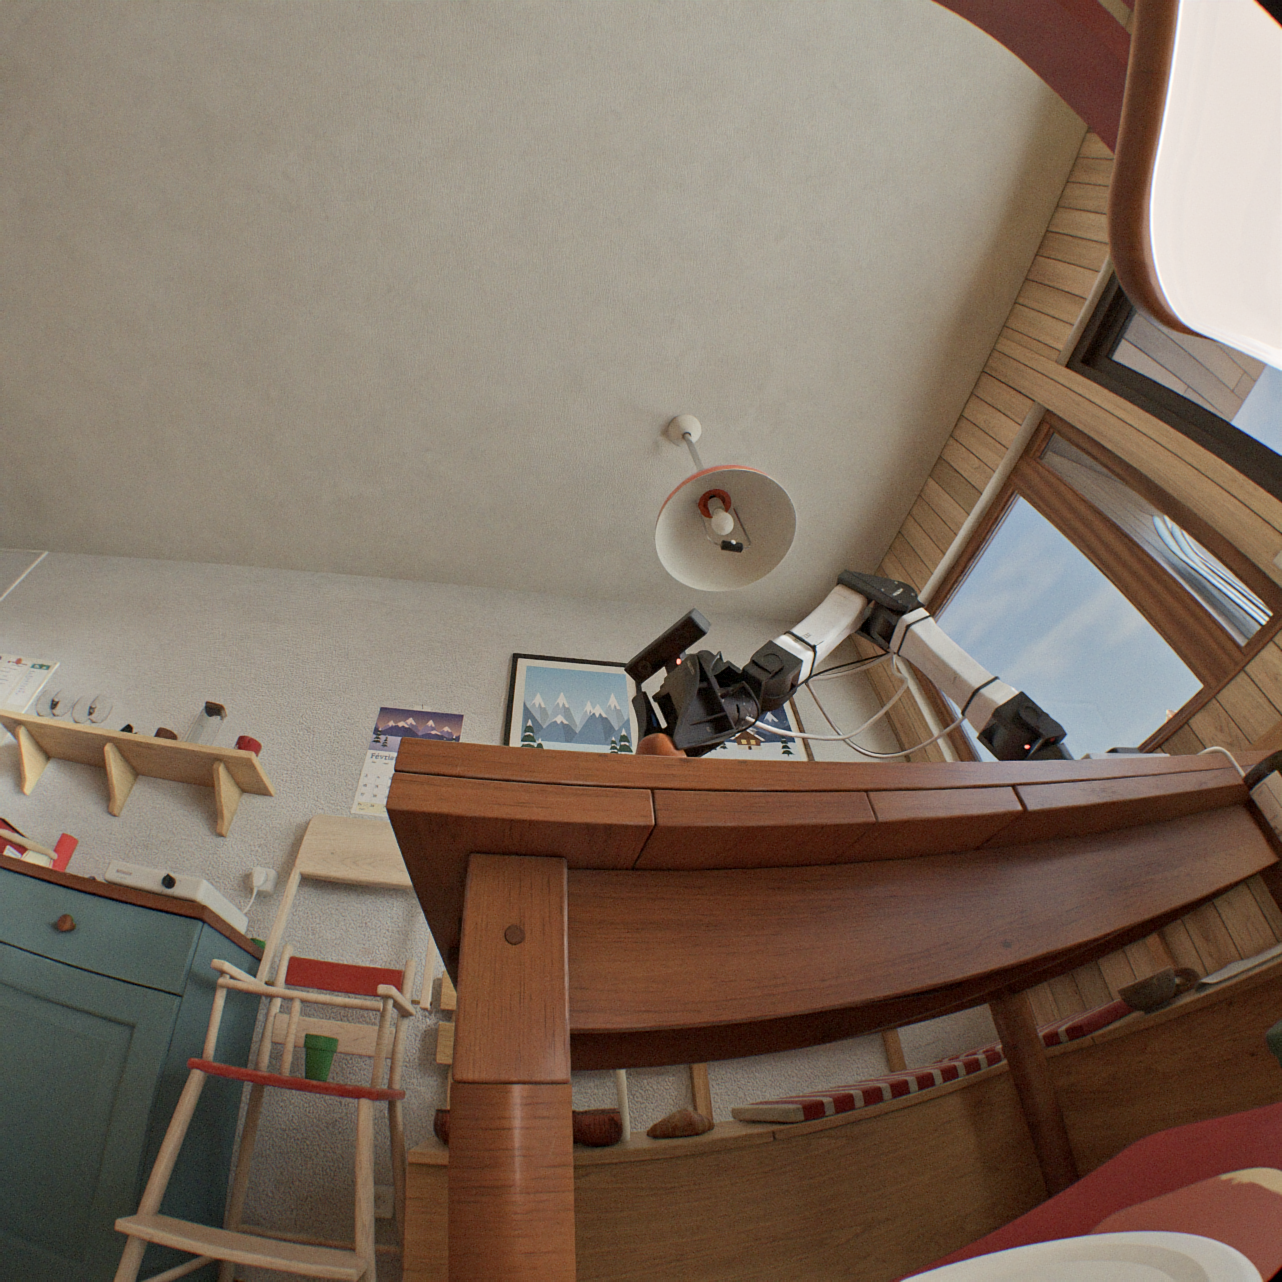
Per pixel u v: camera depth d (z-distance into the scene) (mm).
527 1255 157
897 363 1702
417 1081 1004
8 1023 538
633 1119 1033
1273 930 642
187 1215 550
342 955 1174
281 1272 613
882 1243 613
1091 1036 739
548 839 296
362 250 1336
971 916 342
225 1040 840
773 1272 577
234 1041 876
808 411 1839
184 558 2048
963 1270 71
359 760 1599
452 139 1144
